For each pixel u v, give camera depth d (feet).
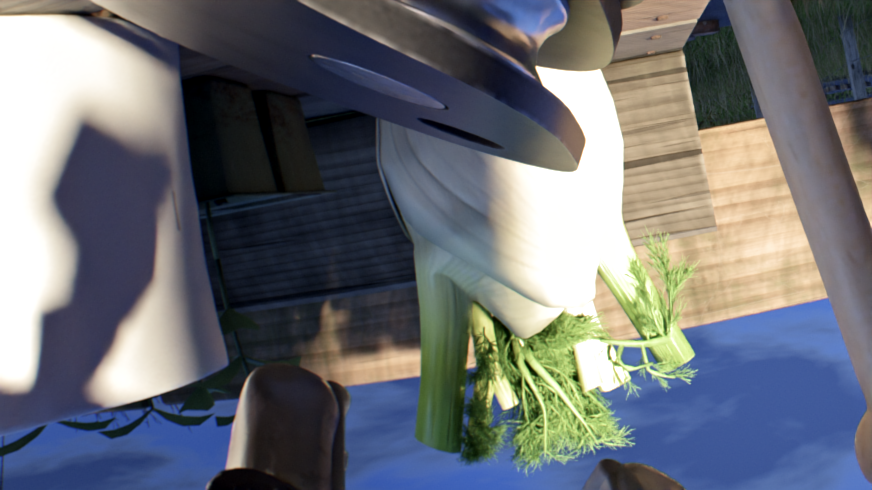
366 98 0.441
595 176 1.156
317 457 0.271
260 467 0.252
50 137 0.586
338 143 1.737
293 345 1.896
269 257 1.689
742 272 2.114
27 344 0.537
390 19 0.268
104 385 0.588
